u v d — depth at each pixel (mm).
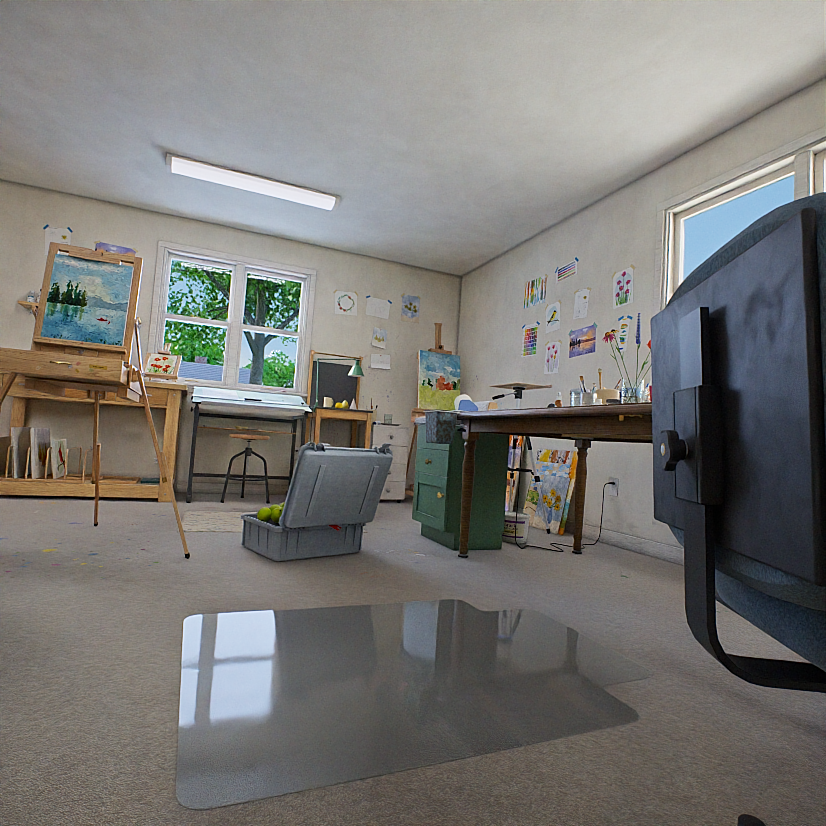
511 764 959
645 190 3359
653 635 1709
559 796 877
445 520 2852
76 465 4207
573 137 3017
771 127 2611
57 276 2212
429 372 5151
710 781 942
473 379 5255
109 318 2259
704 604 472
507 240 4608
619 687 1309
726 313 461
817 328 345
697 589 487
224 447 4671
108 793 806
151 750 924
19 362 1834
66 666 1213
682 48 2290
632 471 3269
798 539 356
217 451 4646
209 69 2641
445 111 2862
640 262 3350
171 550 2419
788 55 2277
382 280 5318
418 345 5465
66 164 3731
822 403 342
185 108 2983
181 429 4531
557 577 2415
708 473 466
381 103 2830
